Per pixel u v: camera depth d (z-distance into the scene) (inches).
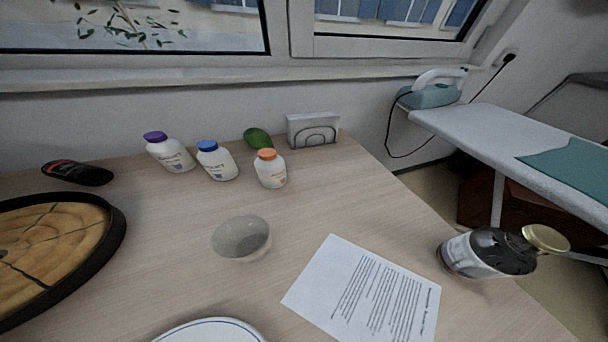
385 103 30.08
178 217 14.61
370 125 33.28
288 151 22.25
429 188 55.75
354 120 30.55
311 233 14.51
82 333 9.38
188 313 10.30
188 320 10.08
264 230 14.38
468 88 35.59
